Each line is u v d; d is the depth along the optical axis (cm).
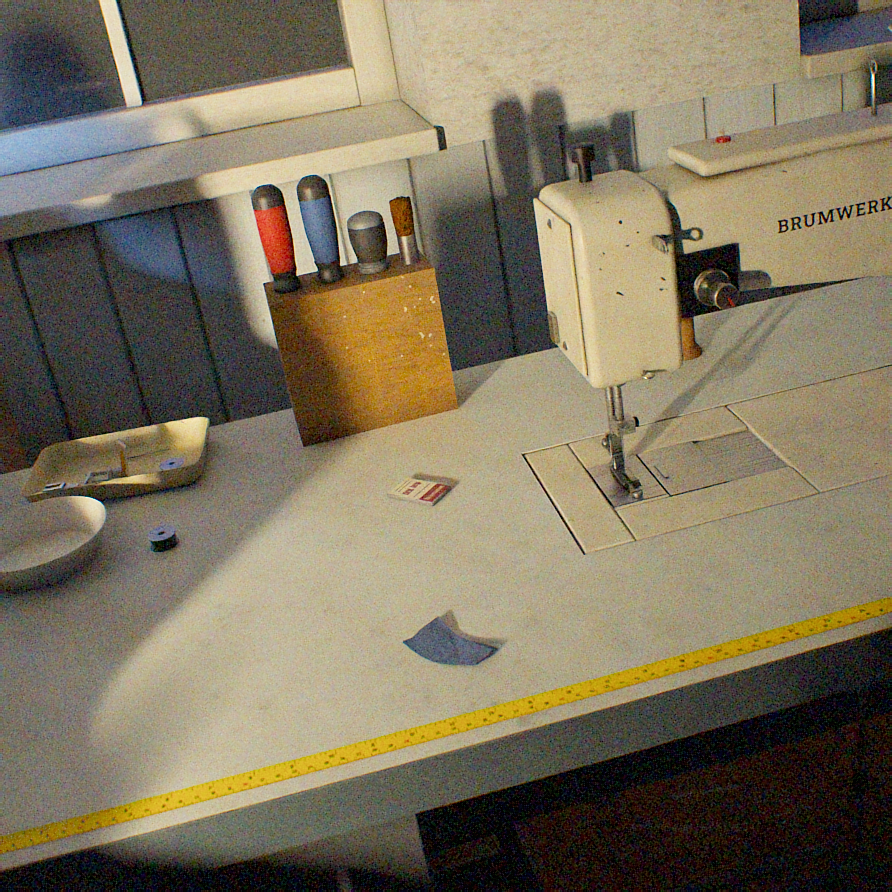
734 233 83.6
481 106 156.3
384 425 110.8
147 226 152.5
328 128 165.8
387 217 159.4
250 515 98.5
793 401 102.7
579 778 128.5
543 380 115.2
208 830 66.1
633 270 81.8
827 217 84.7
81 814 67.5
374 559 89.0
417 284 106.3
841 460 92.0
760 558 81.3
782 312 122.0
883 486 87.5
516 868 145.0
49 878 65.0
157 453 112.8
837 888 145.6
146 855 65.8
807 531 83.5
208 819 65.8
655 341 84.3
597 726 69.6
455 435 106.8
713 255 83.5
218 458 109.9
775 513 86.3
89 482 109.0
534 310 169.6
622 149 163.2
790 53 163.2
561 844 159.4
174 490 105.1
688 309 84.7
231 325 160.3
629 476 94.2
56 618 87.9
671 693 69.9
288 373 106.3
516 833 135.9
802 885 130.2
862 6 191.3
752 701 71.7
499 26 152.8
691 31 158.8
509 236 164.4
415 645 77.4
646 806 163.5
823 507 86.1
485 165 159.7
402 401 110.3
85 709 76.9
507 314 169.0
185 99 173.3
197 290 157.4
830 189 83.9
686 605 77.6
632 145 163.3
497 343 170.4
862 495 86.8
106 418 161.3
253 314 160.4
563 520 90.6
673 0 156.6
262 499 100.9
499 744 68.5
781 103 165.9
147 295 156.0
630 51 158.0
